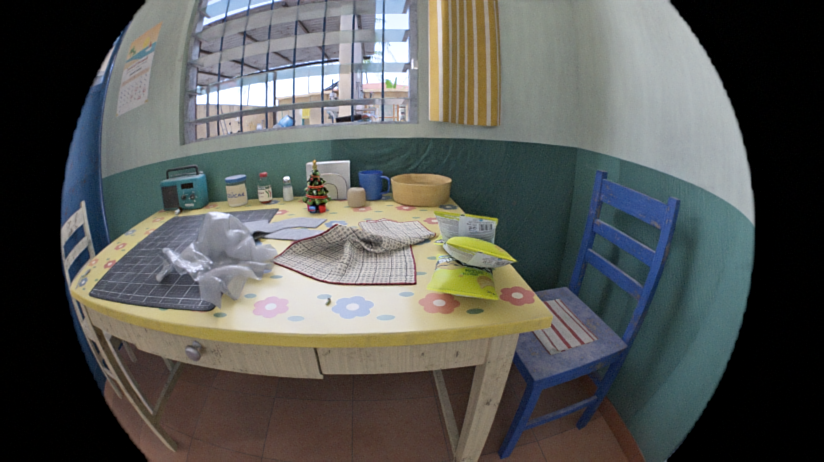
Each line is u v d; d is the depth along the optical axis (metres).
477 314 0.452
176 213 0.931
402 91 14.515
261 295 0.488
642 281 0.826
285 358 0.462
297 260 0.615
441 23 0.922
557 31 1.019
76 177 0.669
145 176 1.031
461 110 1.087
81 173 0.731
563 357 0.723
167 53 0.854
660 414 0.564
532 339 0.812
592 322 0.852
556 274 1.408
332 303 0.479
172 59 0.874
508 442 0.785
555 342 0.783
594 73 0.977
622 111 0.865
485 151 1.177
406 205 1.004
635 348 0.816
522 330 0.438
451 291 0.460
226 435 0.828
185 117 1.024
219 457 0.708
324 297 0.495
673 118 0.609
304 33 4.655
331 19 4.126
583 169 1.177
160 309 0.404
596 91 0.995
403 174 1.177
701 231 0.545
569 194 1.274
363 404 1.105
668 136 0.653
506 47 1.039
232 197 0.994
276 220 0.867
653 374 0.683
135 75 0.838
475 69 1.033
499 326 0.429
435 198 0.985
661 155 0.704
